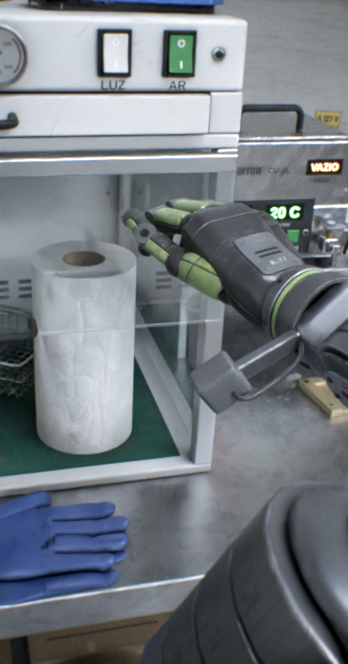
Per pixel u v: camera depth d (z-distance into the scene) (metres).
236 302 0.529
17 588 0.683
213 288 0.542
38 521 0.747
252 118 1.100
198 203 0.586
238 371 0.431
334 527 0.223
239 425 0.939
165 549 0.740
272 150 0.995
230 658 0.213
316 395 0.990
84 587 0.688
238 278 0.524
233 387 0.432
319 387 1.016
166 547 0.743
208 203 0.582
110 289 0.773
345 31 1.177
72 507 0.770
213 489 0.826
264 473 0.855
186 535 0.759
